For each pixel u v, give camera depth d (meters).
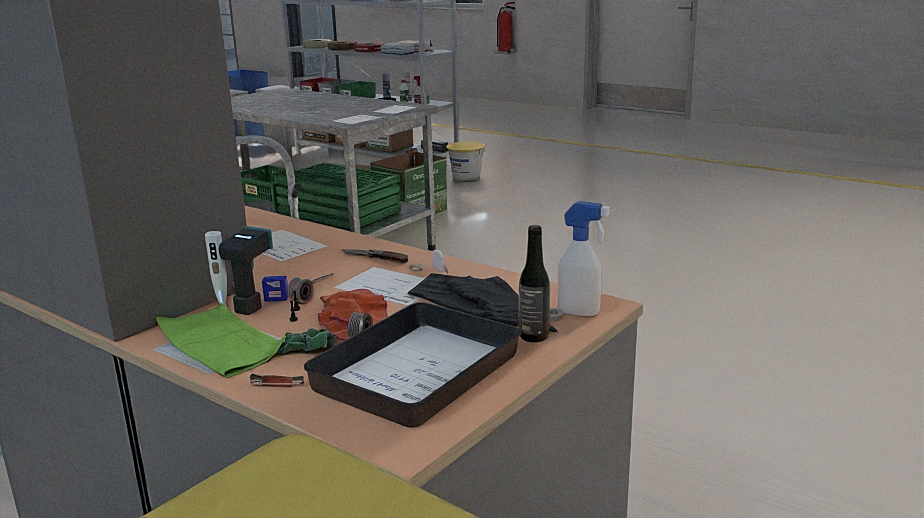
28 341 1.933
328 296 1.842
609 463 1.821
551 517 1.639
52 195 1.647
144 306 1.707
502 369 1.522
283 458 0.648
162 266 1.722
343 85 6.811
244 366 1.554
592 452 1.736
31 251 1.783
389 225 4.533
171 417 1.618
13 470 2.258
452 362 1.537
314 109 4.602
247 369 1.543
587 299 1.709
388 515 0.583
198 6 1.670
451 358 1.552
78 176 1.557
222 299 1.803
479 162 6.271
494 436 1.397
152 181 1.664
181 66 1.666
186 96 1.688
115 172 1.597
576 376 1.604
